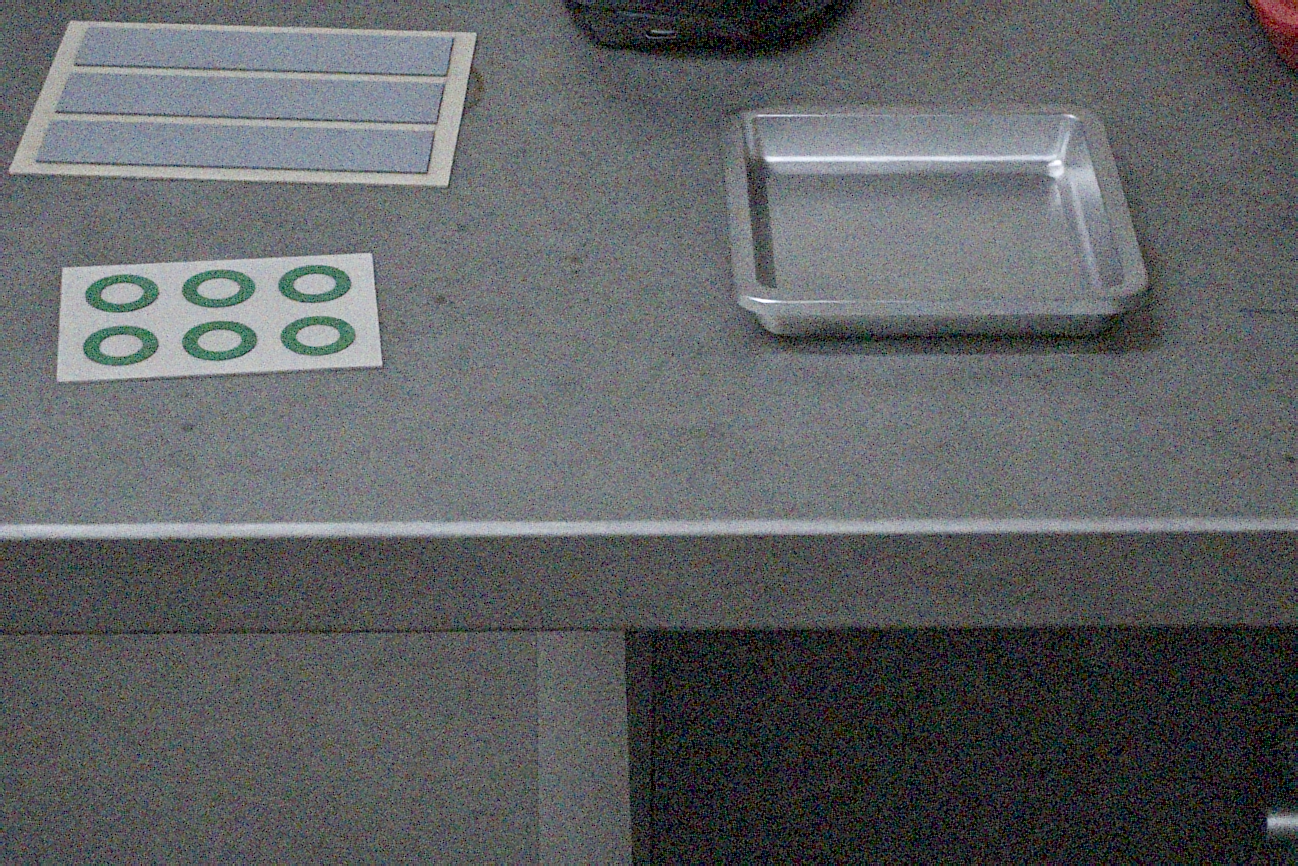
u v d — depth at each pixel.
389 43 0.947
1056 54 0.949
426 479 0.773
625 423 0.793
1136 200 0.882
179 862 1.743
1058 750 0.853
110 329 0.822
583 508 0.764
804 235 0.861
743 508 0.765
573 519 0.761
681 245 0.861
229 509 0.763
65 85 0.924
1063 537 0.763
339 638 1.667
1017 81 0.936
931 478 0.775
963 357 0.818
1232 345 0.824
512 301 0.838
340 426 0.791
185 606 0.768
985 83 0.934
